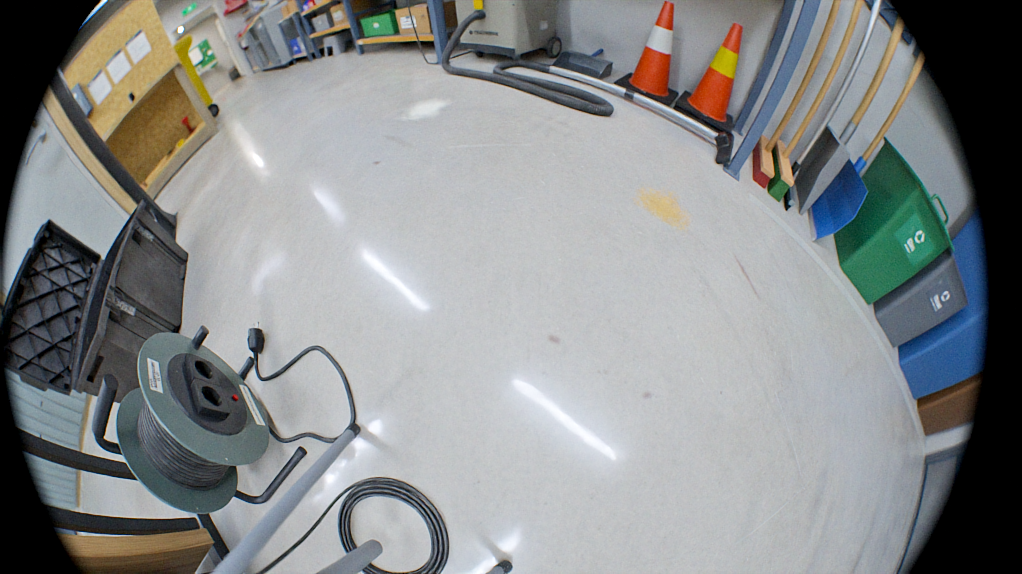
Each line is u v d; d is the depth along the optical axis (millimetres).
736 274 502
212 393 275
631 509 333
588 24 919
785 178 538
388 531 334
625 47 917
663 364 433
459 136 744
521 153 689
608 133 735
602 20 857
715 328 452
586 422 404
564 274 520
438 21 885
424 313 499
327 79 1284
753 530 260
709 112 758
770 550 221
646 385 420
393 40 1225
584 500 349
